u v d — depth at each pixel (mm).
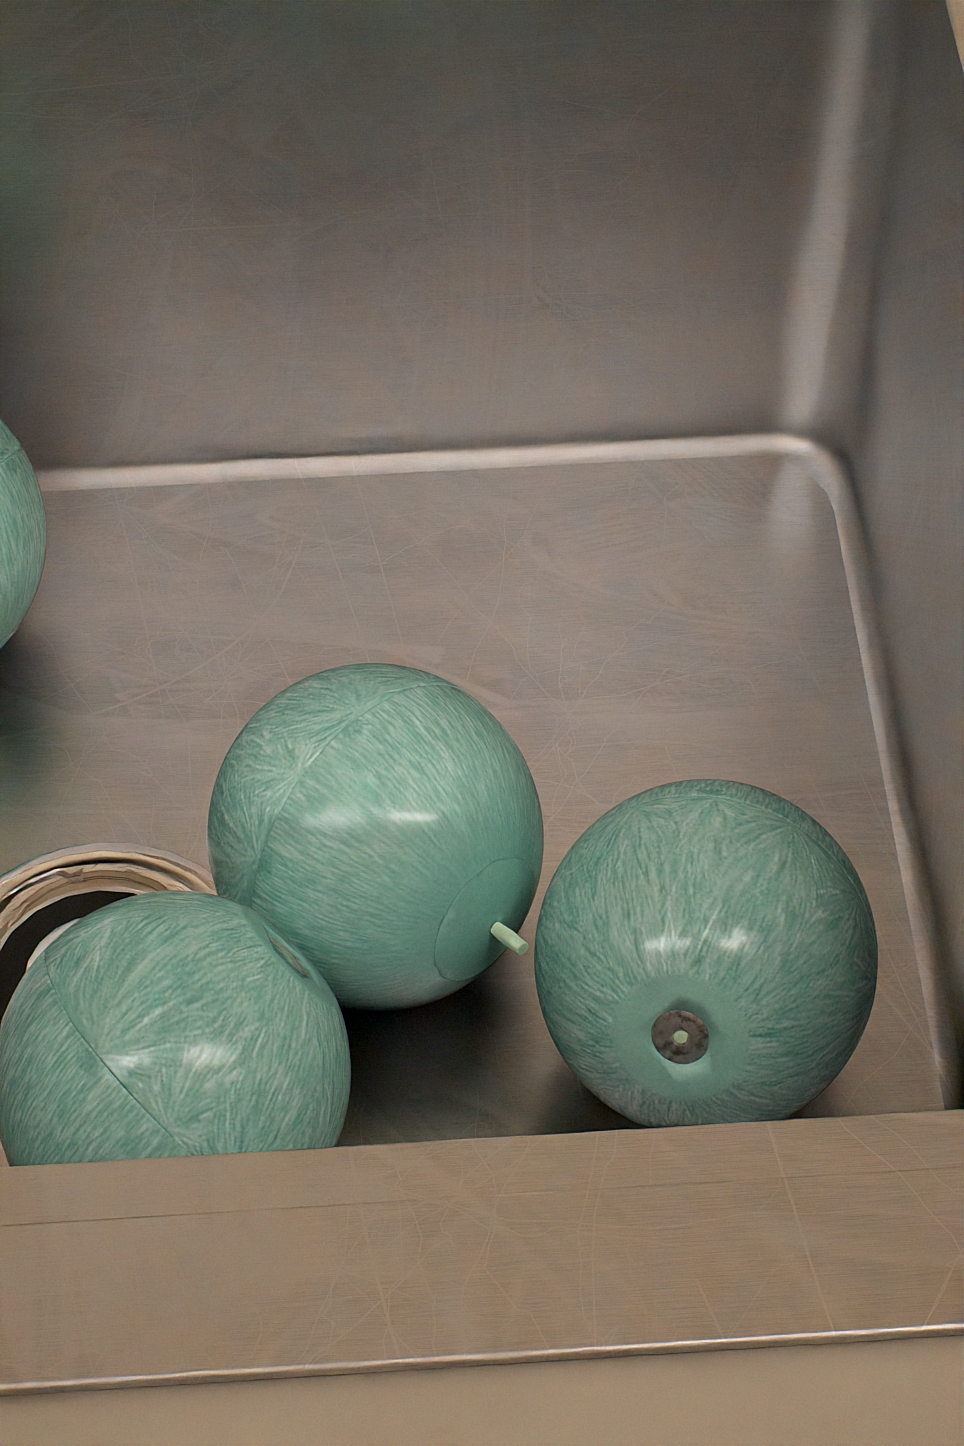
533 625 831
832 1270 491
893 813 790
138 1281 490
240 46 760
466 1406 479
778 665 822
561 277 824
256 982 667
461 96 777
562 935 692
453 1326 485
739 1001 673
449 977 715
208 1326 485
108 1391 481
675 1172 503
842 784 796
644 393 858
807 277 828
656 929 676
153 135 779
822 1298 488
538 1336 484
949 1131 507
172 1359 481
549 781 797
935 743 754
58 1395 481
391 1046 746
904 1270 491
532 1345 483
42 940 763
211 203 797
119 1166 504
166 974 661
